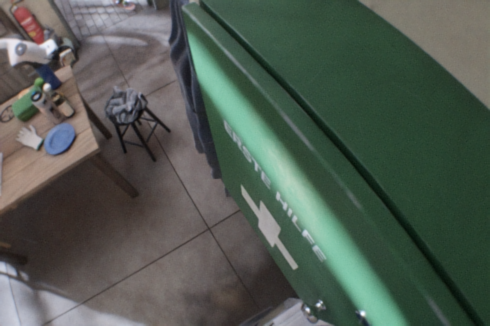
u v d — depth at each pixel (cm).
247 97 21.8
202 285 169.4
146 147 193.1
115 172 160.6
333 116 17.6
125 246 181.4
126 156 210.7
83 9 308.0
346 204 16.3
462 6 15.6
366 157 16.3
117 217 190.2
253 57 21.4
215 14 22.9
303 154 18.2
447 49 18.4
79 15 302.6
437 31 18.3
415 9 18.9
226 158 44.5
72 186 202.0
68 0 323.7
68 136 131.7
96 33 281.5
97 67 256.2
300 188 22.0
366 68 19.3
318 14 22.2
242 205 56.5
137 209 192.2
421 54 20.0
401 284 14.7
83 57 265.1
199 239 181.9
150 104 231.0
